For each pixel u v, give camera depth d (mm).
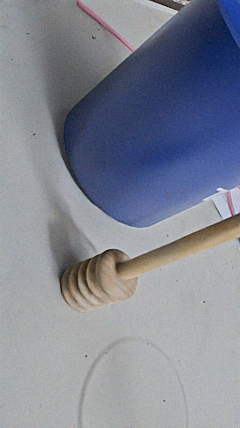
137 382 151
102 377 139
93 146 157
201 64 120
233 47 112
